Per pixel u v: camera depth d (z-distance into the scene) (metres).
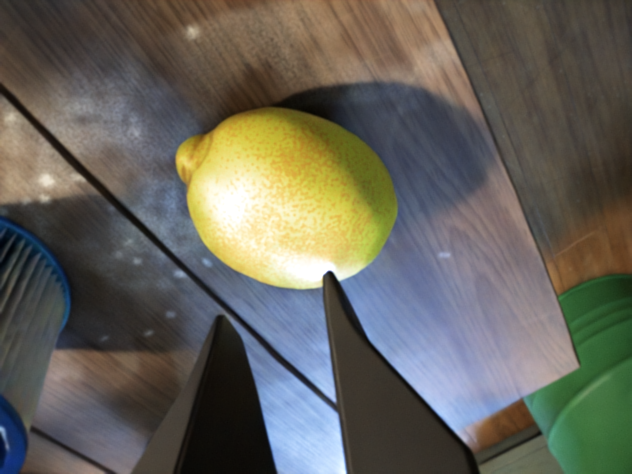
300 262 0.196
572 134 1.216
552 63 1.097
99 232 0.254
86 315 0.283
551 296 0.341
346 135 0.202
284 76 0.224
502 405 0.411
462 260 0.307
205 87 0.221
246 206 0.185
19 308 0.222
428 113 0.246
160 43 0.207
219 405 0.129
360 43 0.221
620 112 1.201
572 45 1.078
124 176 0.239
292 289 0.297
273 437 0.381
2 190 0.231
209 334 0.144
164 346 0.307
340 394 0.102
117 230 0.255
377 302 0.315
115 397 0.327
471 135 0.257
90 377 0.313
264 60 0.219
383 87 0.235
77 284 0.270
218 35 0.209
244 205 0.185
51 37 0.197
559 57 1.090
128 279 0.274
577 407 1.350
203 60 0.214
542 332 0.363
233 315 0.303
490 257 0.309
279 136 0.187
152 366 0.316
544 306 0.346
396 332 0.334
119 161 0.234
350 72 0.228
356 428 0.093
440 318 0.334
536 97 1.141
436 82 0.238
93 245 0.258
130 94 0.217
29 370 0.216
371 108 0.240
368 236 0.202
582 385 1.358
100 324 0.289
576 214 1.373
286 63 0.221
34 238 0.246
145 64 0.210
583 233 1.420
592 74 1.128
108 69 0.209
